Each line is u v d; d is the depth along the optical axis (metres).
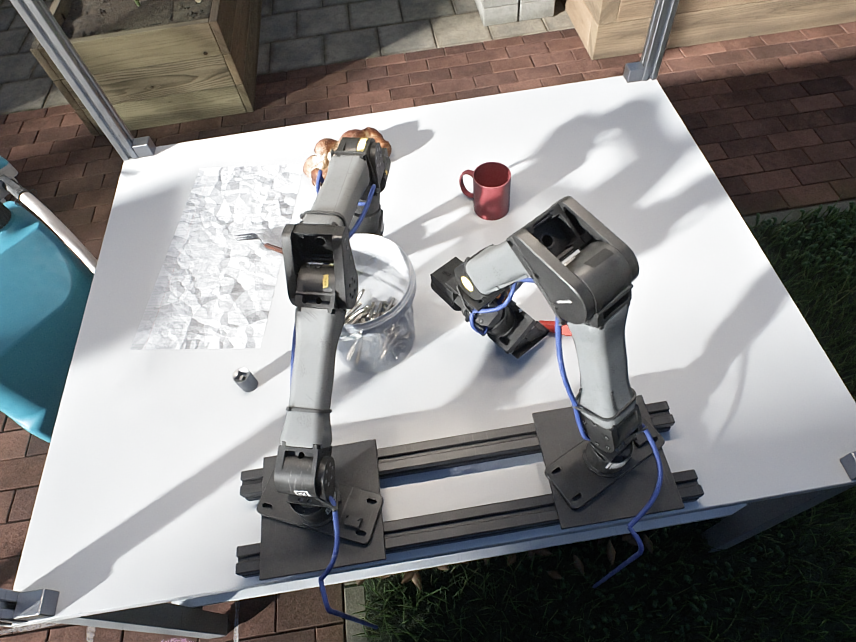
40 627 1.473
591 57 2.692
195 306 1.122
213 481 0.918
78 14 2.489
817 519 1.485
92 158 2.553
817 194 2.124
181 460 0.943
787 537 1.466
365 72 2.778
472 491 0.880
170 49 2.352
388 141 1.304
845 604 1.313
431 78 2.711
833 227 1.988
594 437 0.762
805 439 0.888
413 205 1.237
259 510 0.830
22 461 1.742
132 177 1.358
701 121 2.399
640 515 0.777
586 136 1.324
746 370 0.961
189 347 1.068
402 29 2.975
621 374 0.669
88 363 1.065
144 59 2.371
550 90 1.431
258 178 1.322
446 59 2.789
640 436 0.843
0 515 1.650
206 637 1.380
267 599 1.473
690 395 0.943
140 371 1.047
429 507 0.871
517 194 1.233
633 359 0.988
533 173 1.267
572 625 1.390
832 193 2.121
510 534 0.840
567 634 1.380
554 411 0.895
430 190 1.260
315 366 0.744
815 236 1.954
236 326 1.088
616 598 1.409
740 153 2.276
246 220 1.247
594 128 1.338
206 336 1.080
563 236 0.620
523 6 2.869
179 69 2.430
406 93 2.657
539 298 1.075
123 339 1.090
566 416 0.889
